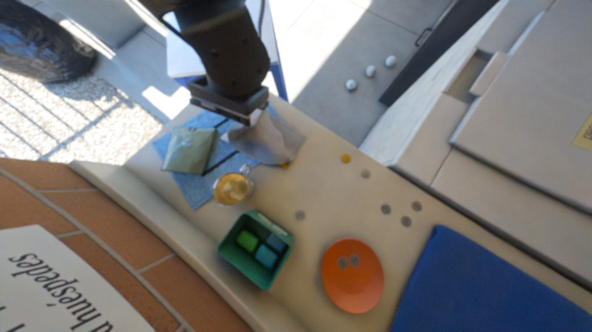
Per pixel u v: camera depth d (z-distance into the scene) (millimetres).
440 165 427
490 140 420
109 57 1626
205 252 360
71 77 1527
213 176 445
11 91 1540
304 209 424
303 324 370
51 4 1339
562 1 530
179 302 268
